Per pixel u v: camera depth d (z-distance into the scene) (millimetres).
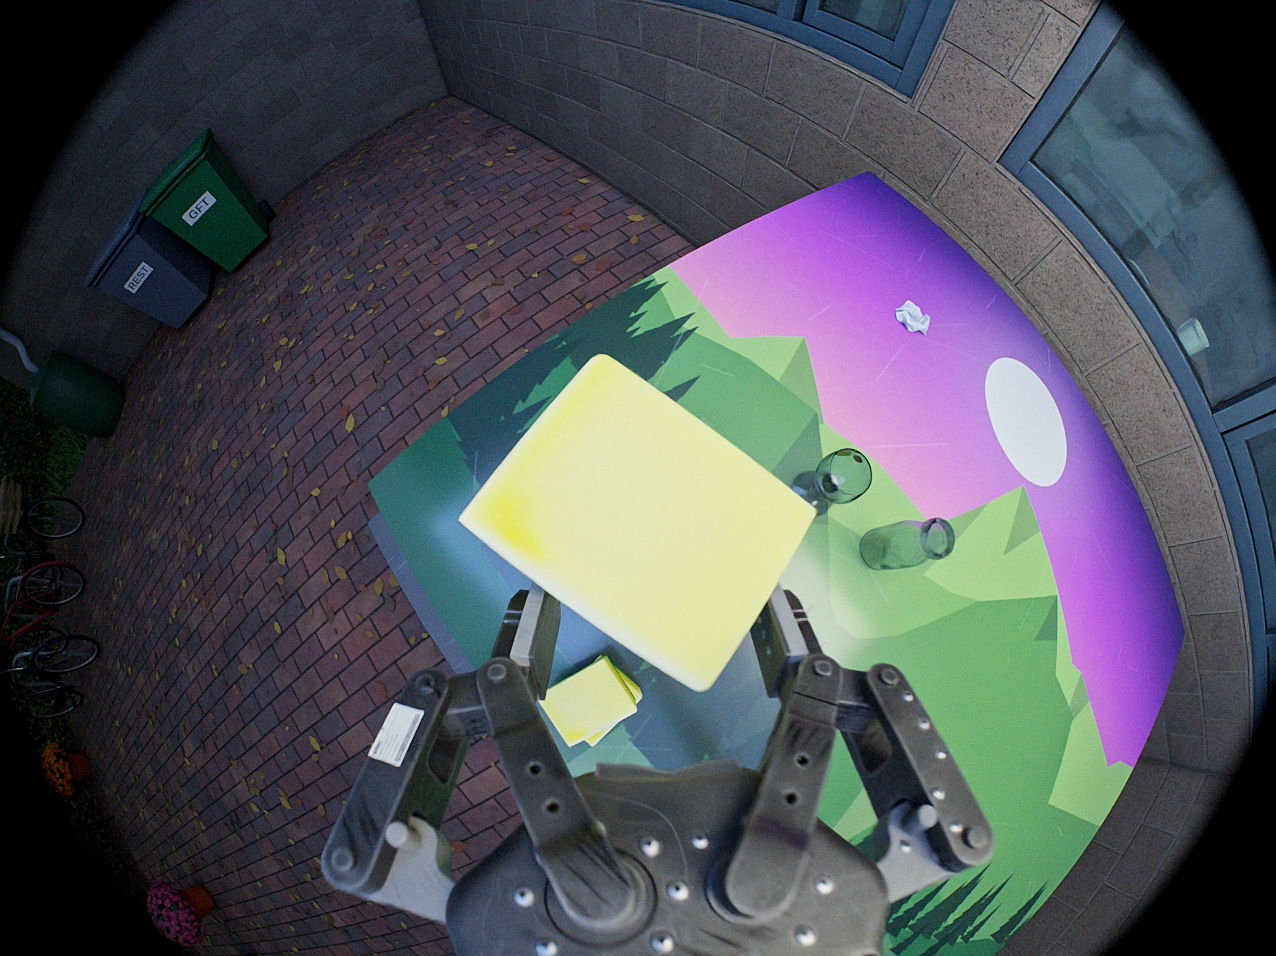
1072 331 554
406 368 1542
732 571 114
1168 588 415
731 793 63
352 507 1389
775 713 430
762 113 877
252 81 1075
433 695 80
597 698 385
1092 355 530
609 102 1303
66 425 1062
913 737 67
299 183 2086
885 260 612
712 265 598
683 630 109
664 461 119
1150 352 378
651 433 120
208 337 1709
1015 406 535
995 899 285
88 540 1318
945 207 670
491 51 1485
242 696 1151
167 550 1324
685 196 1473
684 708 435
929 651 440
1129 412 488
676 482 118
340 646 1244
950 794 52
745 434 522
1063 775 347
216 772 1009
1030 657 422
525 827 56
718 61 810
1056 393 545
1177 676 425
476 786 1118
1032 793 349
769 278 592
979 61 328
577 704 383
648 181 1574
